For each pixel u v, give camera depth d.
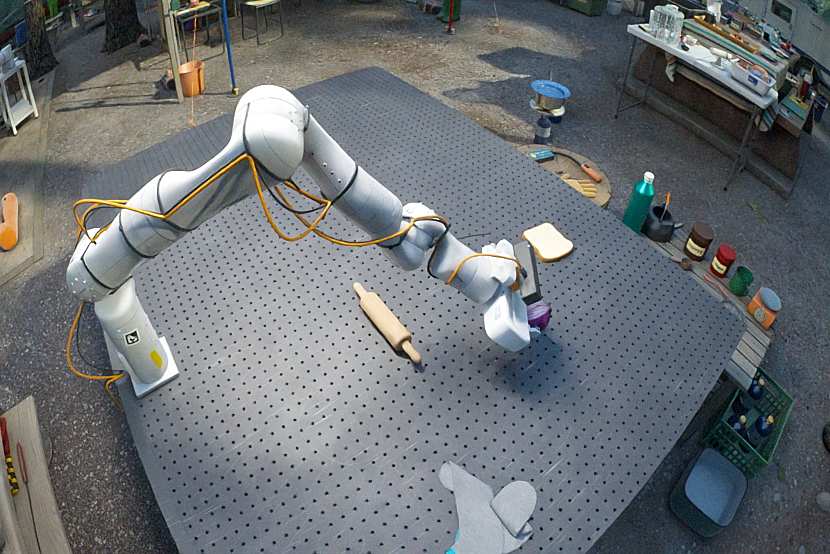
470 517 0.720
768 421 1.440
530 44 4.563
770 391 1.604
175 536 0.652
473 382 0.910
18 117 3.333
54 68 4.751
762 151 3.187
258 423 0.822
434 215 0.750
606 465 0.788
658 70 3.737
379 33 4.540
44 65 4.579
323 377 0.901
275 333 0.966
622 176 2.889
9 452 1.050
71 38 5.895
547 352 0.963
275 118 0.503
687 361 0.951
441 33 4.601
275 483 0.746
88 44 5.289
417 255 0.759
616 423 0.848
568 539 0.693
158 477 0.723
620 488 0.754
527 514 0.722
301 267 1.103
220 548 0.650
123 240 0.575
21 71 4.360
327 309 1.017
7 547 0.531
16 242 2.219
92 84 3.997
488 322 0.827
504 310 0.805
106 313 0.702
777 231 2.646
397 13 5.111
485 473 0.781
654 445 0.811
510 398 0.887
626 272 1.136
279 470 0.763
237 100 3.410
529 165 1.439
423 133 1.539
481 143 1.513
